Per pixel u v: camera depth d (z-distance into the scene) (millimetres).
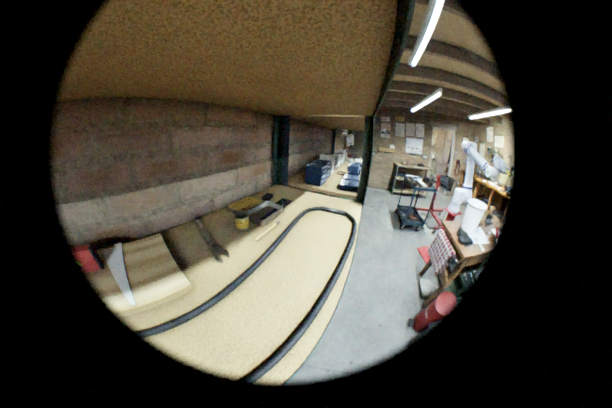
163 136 275
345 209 453
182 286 119
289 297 150
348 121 714
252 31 87
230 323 88
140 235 201
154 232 240
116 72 74
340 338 333
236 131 487
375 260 1176
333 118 651
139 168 222
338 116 579
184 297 107
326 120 768
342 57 119
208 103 377
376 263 1122
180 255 200
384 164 3469
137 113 206
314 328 86
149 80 136
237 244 279
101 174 130
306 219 404
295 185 728
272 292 160
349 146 2888
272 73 180
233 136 480
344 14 58
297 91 264
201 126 369
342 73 159
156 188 262
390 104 2551
